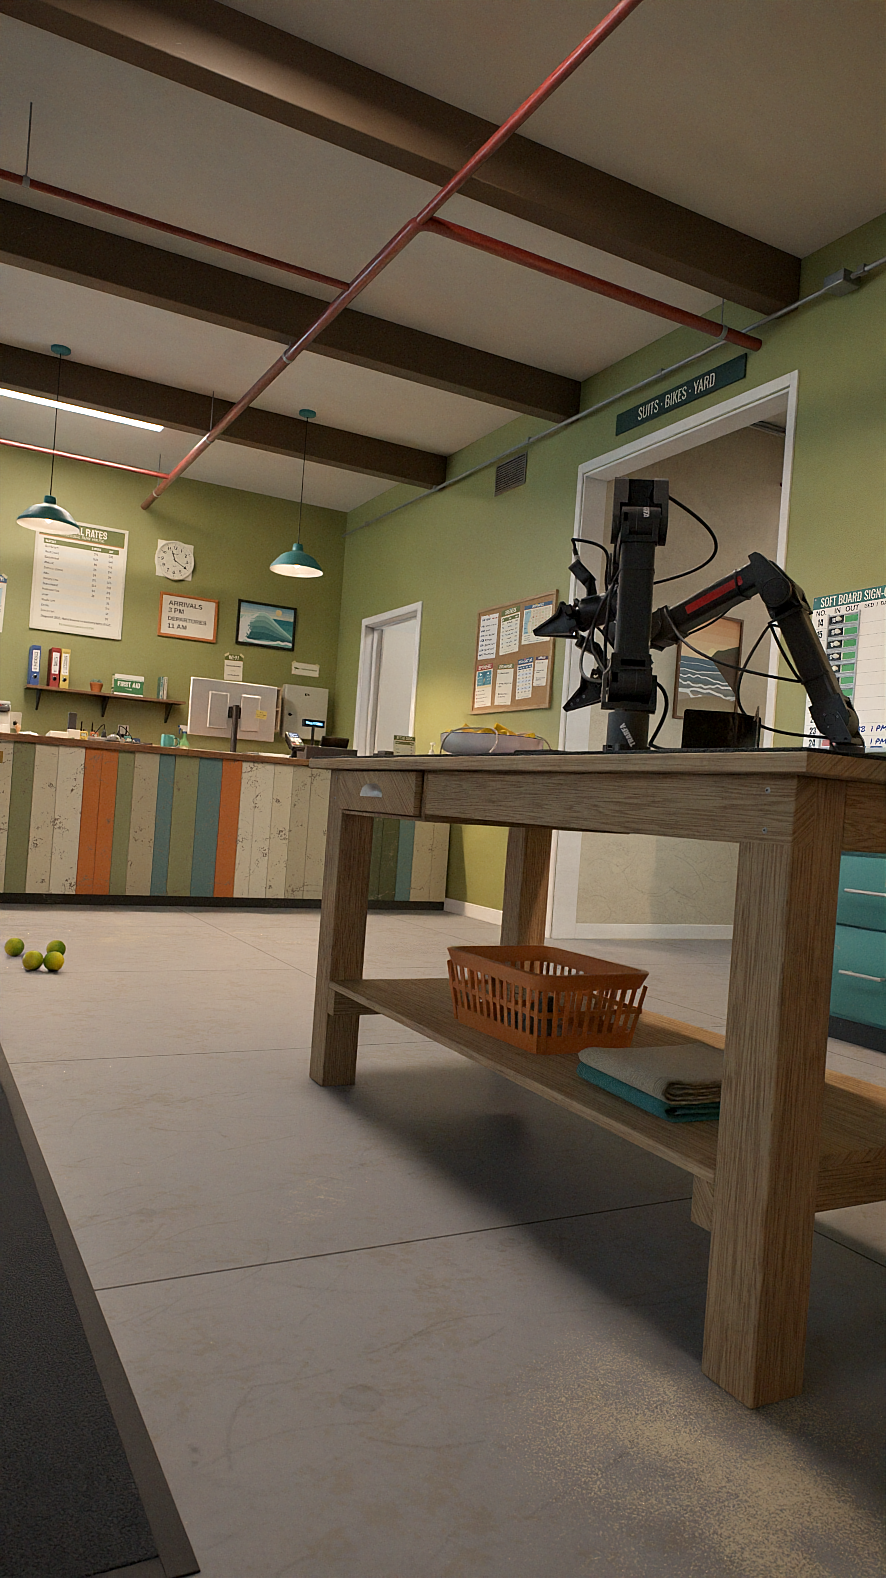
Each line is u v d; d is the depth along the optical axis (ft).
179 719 26.890
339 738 22.190
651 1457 3.715
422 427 21.958
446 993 7.916
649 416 17.147
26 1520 3.158
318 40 10.920
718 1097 5.067
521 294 15.992
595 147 12.345
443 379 17.696
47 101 12.222
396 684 27.624
